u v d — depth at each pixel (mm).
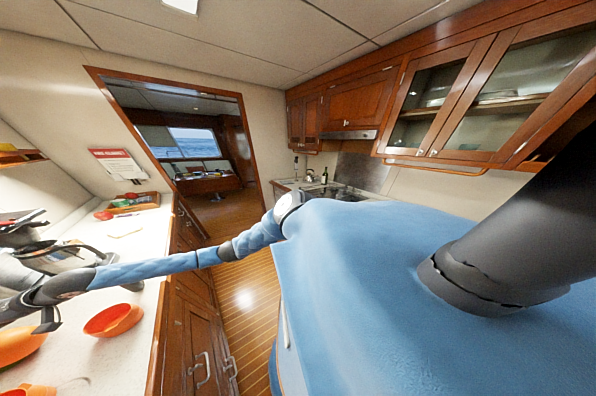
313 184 1859
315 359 98
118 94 1728
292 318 122
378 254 102
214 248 441
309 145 1482
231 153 3527
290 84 1275
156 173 1300
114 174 1131
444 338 59
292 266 172
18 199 709
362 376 68
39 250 457
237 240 398
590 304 72
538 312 68
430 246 111
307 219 191
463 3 505
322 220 149
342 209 169
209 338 729
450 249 67
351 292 80
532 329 62
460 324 64
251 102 1352
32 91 813
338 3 517
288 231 232
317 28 635
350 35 671
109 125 1015
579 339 59
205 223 2339
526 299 52
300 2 518
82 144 1004
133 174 1194
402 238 120
